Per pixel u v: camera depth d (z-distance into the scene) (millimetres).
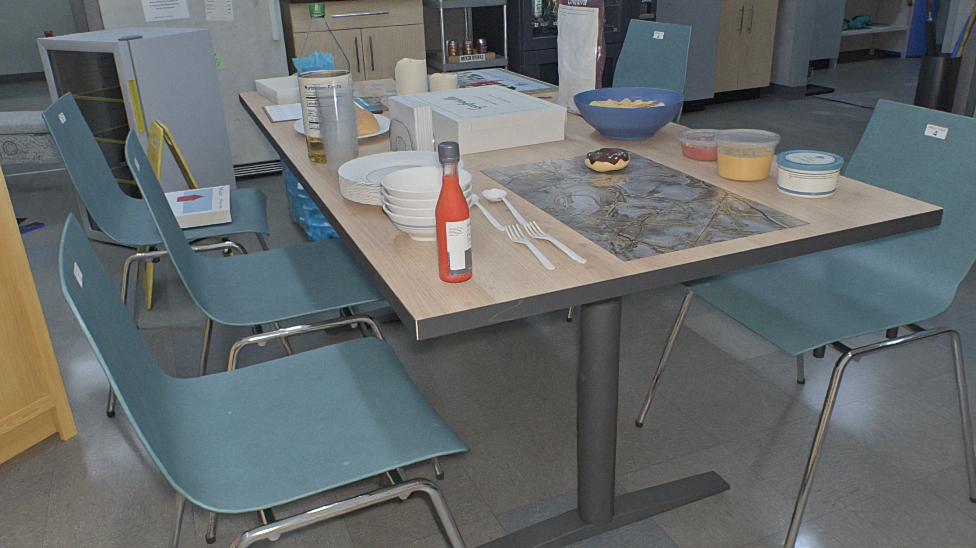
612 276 1061
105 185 2257
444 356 2392
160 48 3066
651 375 2252
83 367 2399
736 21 5469
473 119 1666
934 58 4384
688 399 2130
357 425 1265
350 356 1467
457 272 1046
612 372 1488
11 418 1898
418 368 2330
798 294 1670
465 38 5148
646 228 1225
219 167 3427
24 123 3979
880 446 1912
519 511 1736
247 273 1873
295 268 1890
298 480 1136
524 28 4501
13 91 7271
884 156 1766
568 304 1039
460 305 992
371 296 1707
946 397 2100
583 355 1488
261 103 2307
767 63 5703
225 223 2205
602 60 1905
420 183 1258
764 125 5074
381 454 1183
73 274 1041
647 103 1809
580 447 1578
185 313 2731
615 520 1647
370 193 1326
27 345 1910
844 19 7079
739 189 1399
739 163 1429
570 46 1962
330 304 1678
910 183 1707
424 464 1902
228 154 3461
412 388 1381
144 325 2654
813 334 1489
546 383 2229
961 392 1602
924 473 1813
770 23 5589
